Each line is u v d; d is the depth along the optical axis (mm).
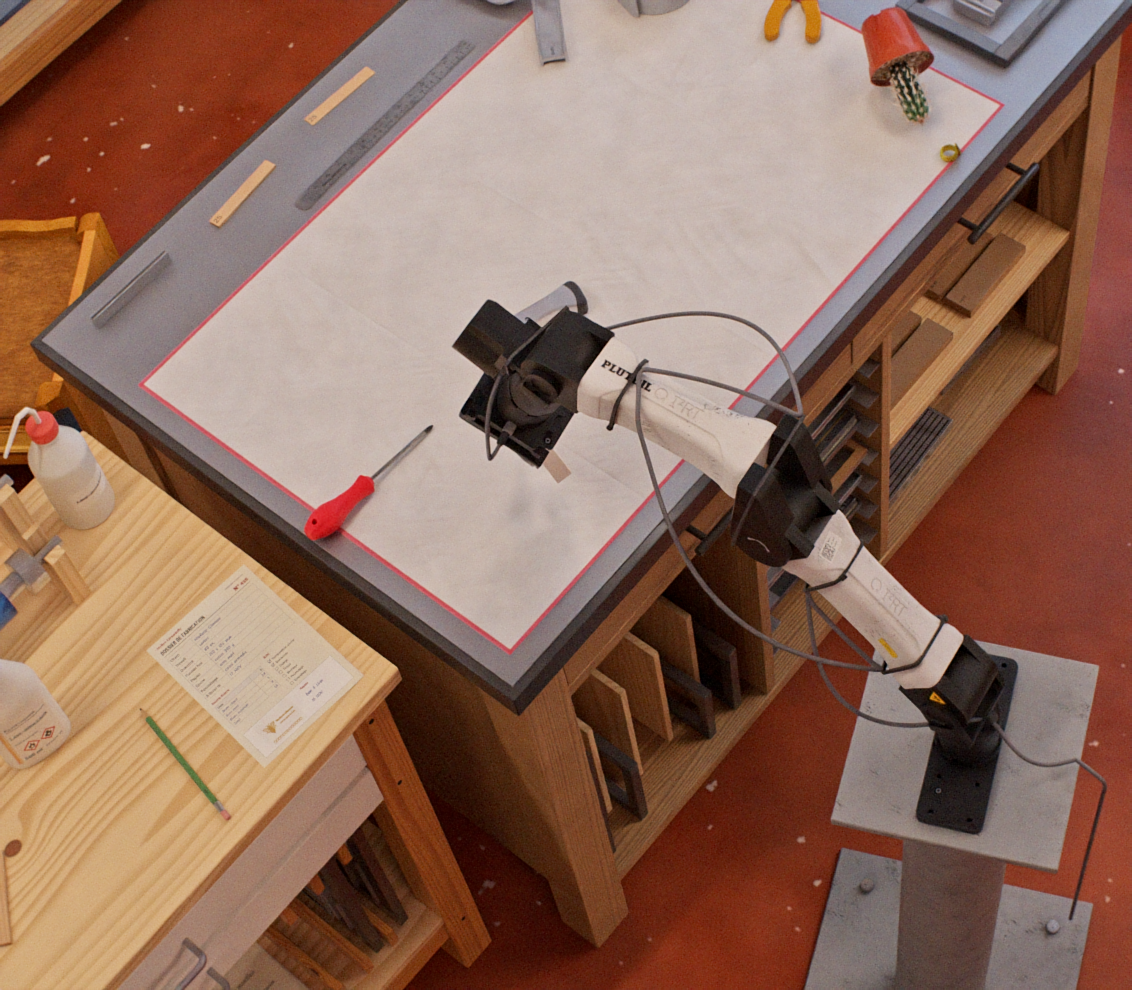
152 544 2395
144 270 2538
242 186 2606
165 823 2207
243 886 2275
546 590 2254
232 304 2513
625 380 1947
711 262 2459
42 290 2776
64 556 2296
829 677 3156
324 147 2630
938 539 3257
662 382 1949
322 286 2510
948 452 3179
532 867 2931
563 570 2264
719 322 2412
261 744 2243
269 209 2587
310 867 2384
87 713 2289
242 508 2385
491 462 2349
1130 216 3540
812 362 2371
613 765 2975
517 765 2509
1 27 3869
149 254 2573
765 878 3000
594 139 2581
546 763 2449
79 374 2490
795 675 3164
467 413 2123
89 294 2554
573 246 2496
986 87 2553
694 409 1934
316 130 2647
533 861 2898
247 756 2238
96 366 2491
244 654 2304
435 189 2569
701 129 2569
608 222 2509
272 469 2380
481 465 2348
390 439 2381
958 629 3171
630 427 1974
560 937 2991
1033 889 2940
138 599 2358
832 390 2572
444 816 3112
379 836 2889
